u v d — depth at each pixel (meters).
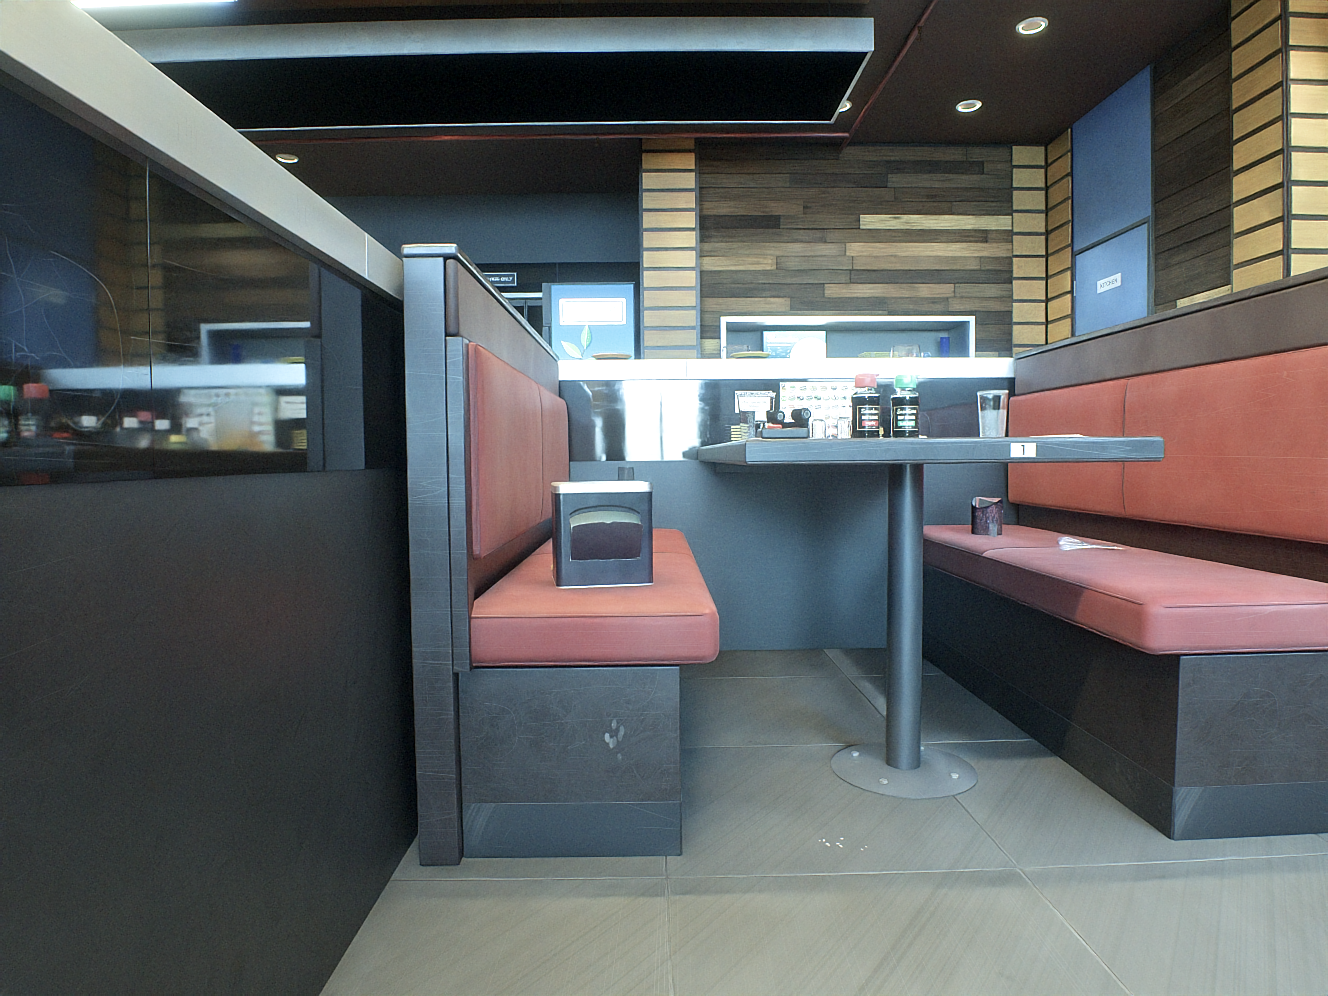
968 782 1.674
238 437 0.848
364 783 1.213
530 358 2.134
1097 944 1.111
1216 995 0.991
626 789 1.392
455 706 1.363
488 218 6.824
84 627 0.608
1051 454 1.439
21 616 0.544
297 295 0.995
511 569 1.935
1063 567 1.741
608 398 2.840
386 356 1.339
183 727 0.740
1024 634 1.994
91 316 0.617
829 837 1.459
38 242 0.559
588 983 1.052
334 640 1.108
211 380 0.794
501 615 1.363
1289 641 1.376
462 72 4.029
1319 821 1.407
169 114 0.686
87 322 0.612
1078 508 2.357
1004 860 1.359
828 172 5.749
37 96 0.555
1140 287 4.679
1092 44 4.306
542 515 2.129
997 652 2.153
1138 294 4.701
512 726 1.384
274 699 0.926
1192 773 1.401
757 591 2.882
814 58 3.923
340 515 1.137
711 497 2.863
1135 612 1.413
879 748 1.876
